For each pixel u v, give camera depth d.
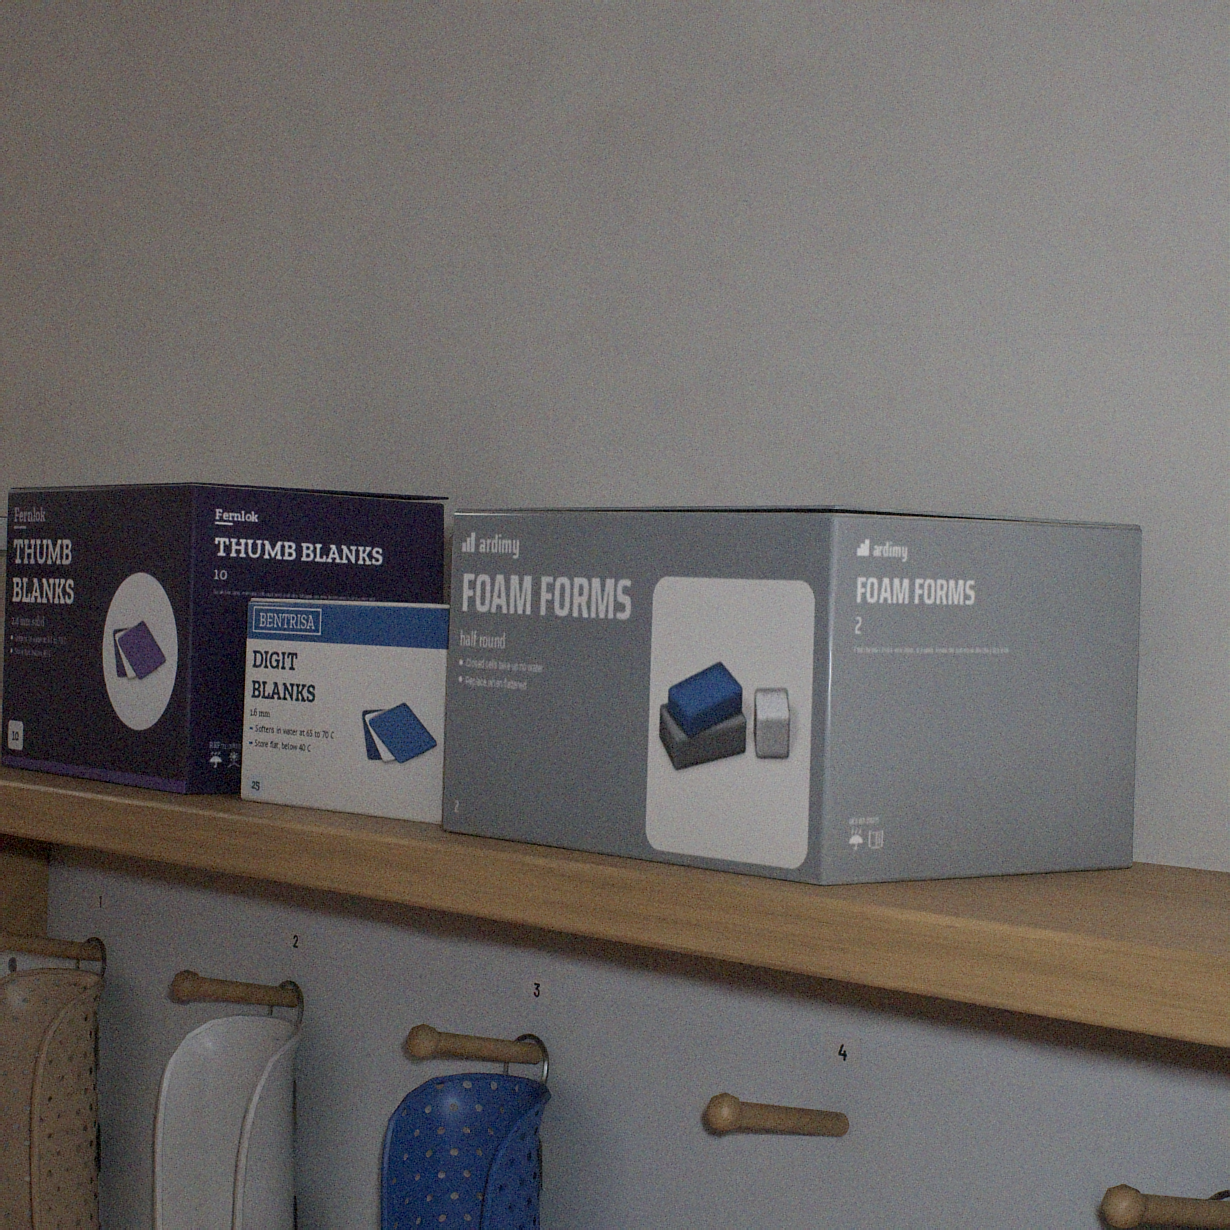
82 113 1.322
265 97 1.202
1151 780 0.829
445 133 1.103
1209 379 0.816
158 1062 1.220
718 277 0.979
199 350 1.239
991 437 0.880
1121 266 0.842
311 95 1.175
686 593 0.769
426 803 0.884
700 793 0.762
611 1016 0.989
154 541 0.992
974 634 0.758
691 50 0.992
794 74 0.952
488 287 1.080
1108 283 0.845
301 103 1.181
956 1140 0.862
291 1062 1.110
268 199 1.199
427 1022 1.071
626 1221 0.980
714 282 0.980
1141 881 0.766
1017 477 0.871
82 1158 1.224
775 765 0.739
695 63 0.991
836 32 0.937
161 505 0.988
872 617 0.734
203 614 0.974
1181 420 0.823
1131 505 0.837
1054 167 0.862
